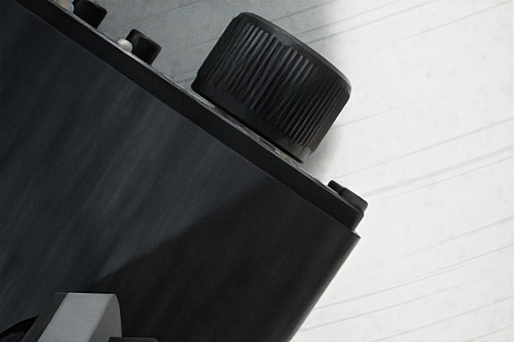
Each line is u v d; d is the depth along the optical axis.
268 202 0.111
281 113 0.118
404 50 0.150
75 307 0.086
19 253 0.112
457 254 0.151
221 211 0.111
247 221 0.111
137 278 0.111
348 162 0.151
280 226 0.111
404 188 0.151
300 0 0.151
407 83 0.150
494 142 0.150
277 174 0.112
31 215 0.112
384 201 0.151
